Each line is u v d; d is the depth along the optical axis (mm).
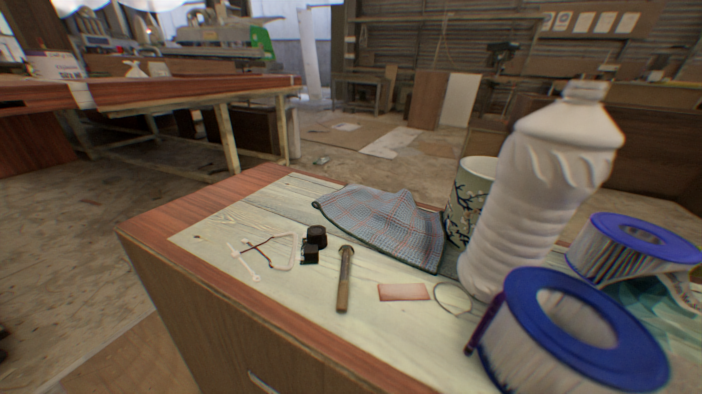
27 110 608
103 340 769
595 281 314
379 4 5242
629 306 286
